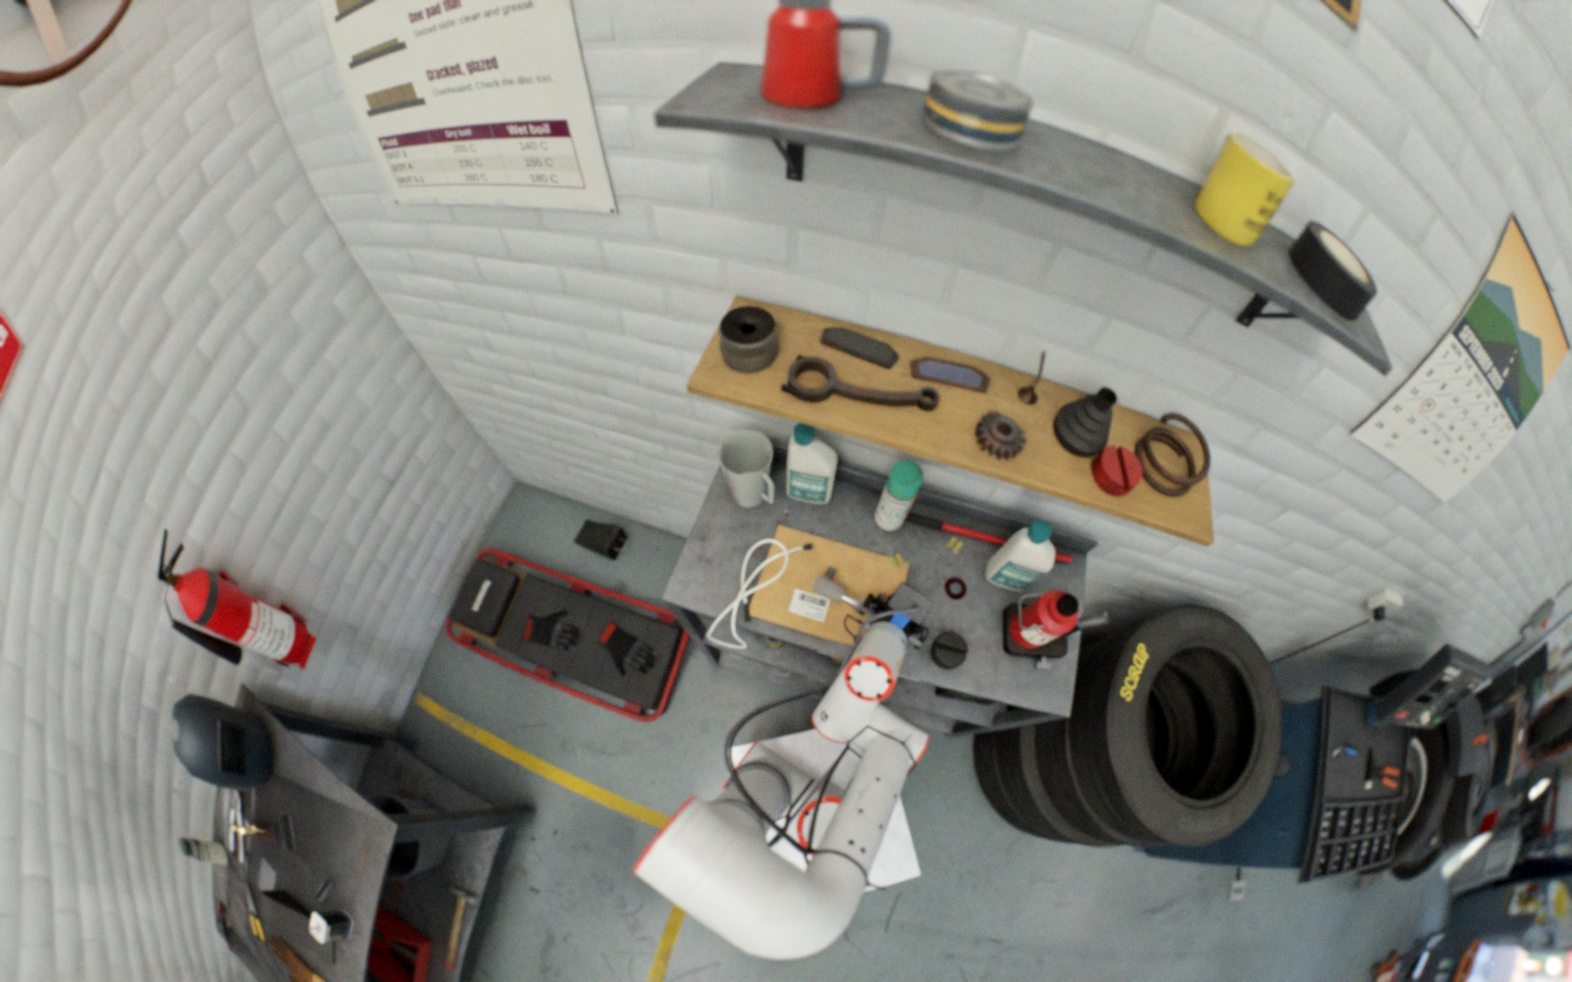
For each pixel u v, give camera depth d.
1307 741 0.988
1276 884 1.354
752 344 0.742
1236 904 1.350
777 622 1.071
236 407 0.821
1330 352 0.533
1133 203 0.407
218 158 0.500
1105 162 0.443
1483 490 0.466
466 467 1.805
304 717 1.086
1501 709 0.890
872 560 1.139
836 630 1.067
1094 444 0.730
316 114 0.629
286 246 0.826
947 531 1.180
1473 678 0.532
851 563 1.134
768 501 1.201
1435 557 0.693
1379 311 0.432
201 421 0.719
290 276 0.873
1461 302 0.302
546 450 1.746
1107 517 1.088
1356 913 1.103
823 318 0.855
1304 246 0.380
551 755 1.660
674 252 0.829
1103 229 0.566
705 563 1.128
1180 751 1.283
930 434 0.755
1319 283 0.374
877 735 0.813
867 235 0.700
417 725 1.655
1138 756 0.955
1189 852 1.277
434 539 1.713
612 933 1.386
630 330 1.044
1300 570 0.976
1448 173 0.184
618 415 1.374
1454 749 0.583
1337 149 0.313
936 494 1.166
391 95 0.599
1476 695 0.868
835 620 1.076
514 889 1.420
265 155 0.639
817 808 0.669
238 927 0.516
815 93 0.437
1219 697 1.174
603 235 0.832
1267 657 1.437
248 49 0.381
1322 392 0.593
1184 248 0.394
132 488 0.518
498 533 2.040
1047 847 1.554
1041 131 0.462
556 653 1.721
